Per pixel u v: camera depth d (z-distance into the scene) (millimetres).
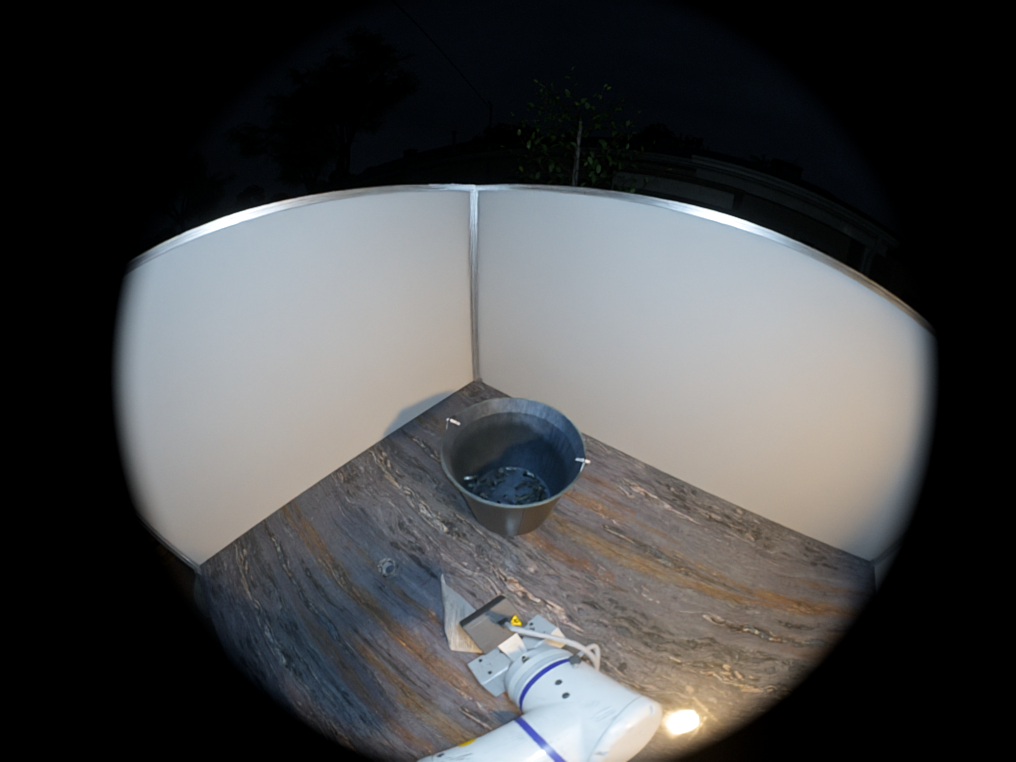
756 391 574
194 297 300
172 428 299
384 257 671
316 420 660
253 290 417
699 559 584
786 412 535
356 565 531
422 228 728
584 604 514
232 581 362
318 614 398
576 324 823
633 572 576
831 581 396
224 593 321
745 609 434
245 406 469
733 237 474
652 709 125
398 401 905
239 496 478
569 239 716
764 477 627
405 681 327
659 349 702
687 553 604
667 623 453
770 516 644
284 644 300
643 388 778
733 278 514
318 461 696
